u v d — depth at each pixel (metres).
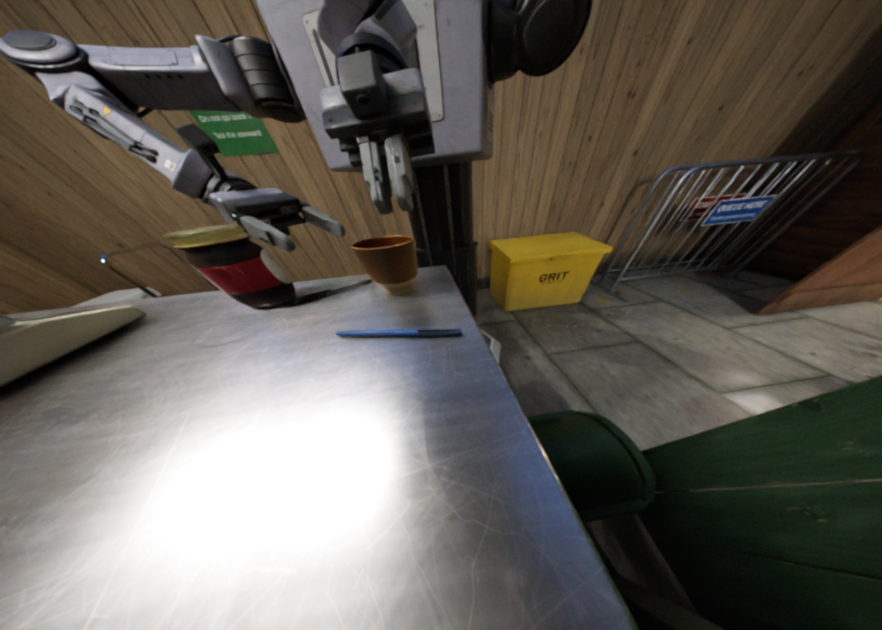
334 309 0.293
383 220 1.505
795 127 1.423
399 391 0.167
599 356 1.230
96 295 1.604
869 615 0.273
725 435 0.400
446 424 0.141
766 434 0.345
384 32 0.181
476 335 0.220
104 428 0.159
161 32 0.853
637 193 1.611
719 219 1.431
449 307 0.273
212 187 0.294
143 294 1.488
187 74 0.354
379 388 0.171
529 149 1.311
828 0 1.029
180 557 0.097
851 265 1.161
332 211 1.419
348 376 0.185
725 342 1.248
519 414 0.143
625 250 2.002
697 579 0.491
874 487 0.258
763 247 1.685
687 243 2.044
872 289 1.329
